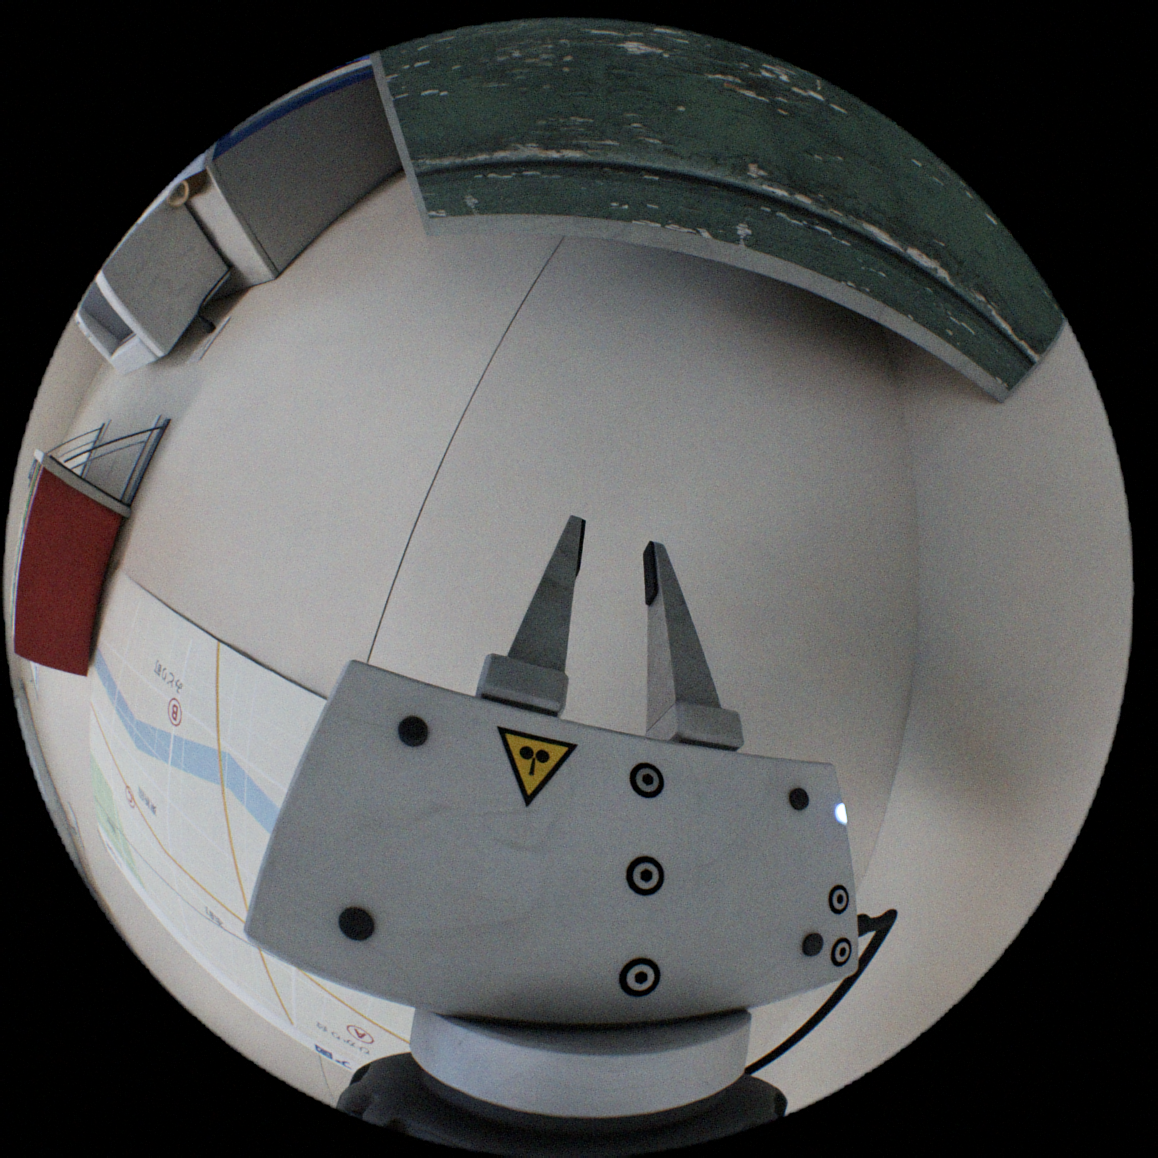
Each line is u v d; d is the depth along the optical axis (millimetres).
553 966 50
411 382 425
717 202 183
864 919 74
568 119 142
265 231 442
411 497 386
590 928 57
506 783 73
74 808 285
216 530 398
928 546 329
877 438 380
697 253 233
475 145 168
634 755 85
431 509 381
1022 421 175
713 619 342
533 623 117
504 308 449
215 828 304
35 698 358
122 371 473
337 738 68
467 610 355
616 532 365
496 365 422
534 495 378
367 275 502
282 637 358
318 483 399
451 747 75
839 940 58
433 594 360
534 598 125
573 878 63
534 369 418
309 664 350
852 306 217
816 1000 211
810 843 78
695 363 411
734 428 387
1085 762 64
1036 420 154
